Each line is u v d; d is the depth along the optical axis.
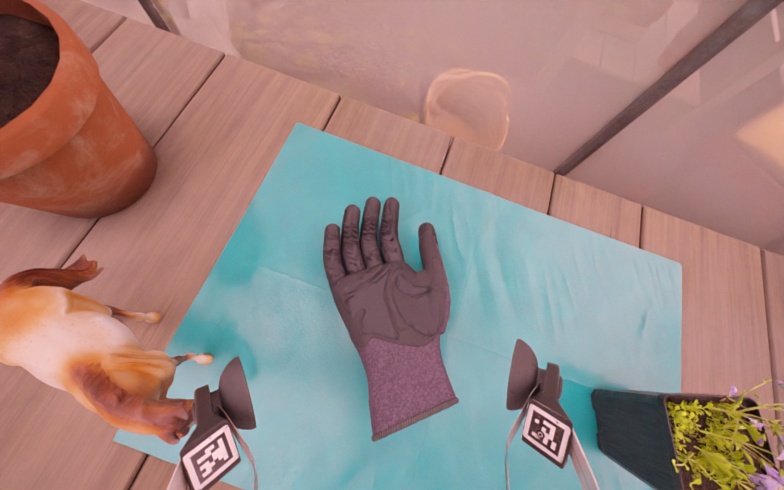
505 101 0.512
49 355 0.189
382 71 0.534
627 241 0.407
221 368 0.304
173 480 0.111
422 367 0.262
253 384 0.303
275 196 0.370
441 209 0.390
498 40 0.422
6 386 0.281
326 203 0.374
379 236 0.368
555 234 0.397
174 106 0.395
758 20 0.312
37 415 0.276
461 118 0.577
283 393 0.303
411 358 0.266
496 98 0.511
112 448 0.275
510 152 0.625
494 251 0.379
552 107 0.499
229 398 0.146
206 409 0.137
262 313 0.325
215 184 0.367
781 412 0.355
